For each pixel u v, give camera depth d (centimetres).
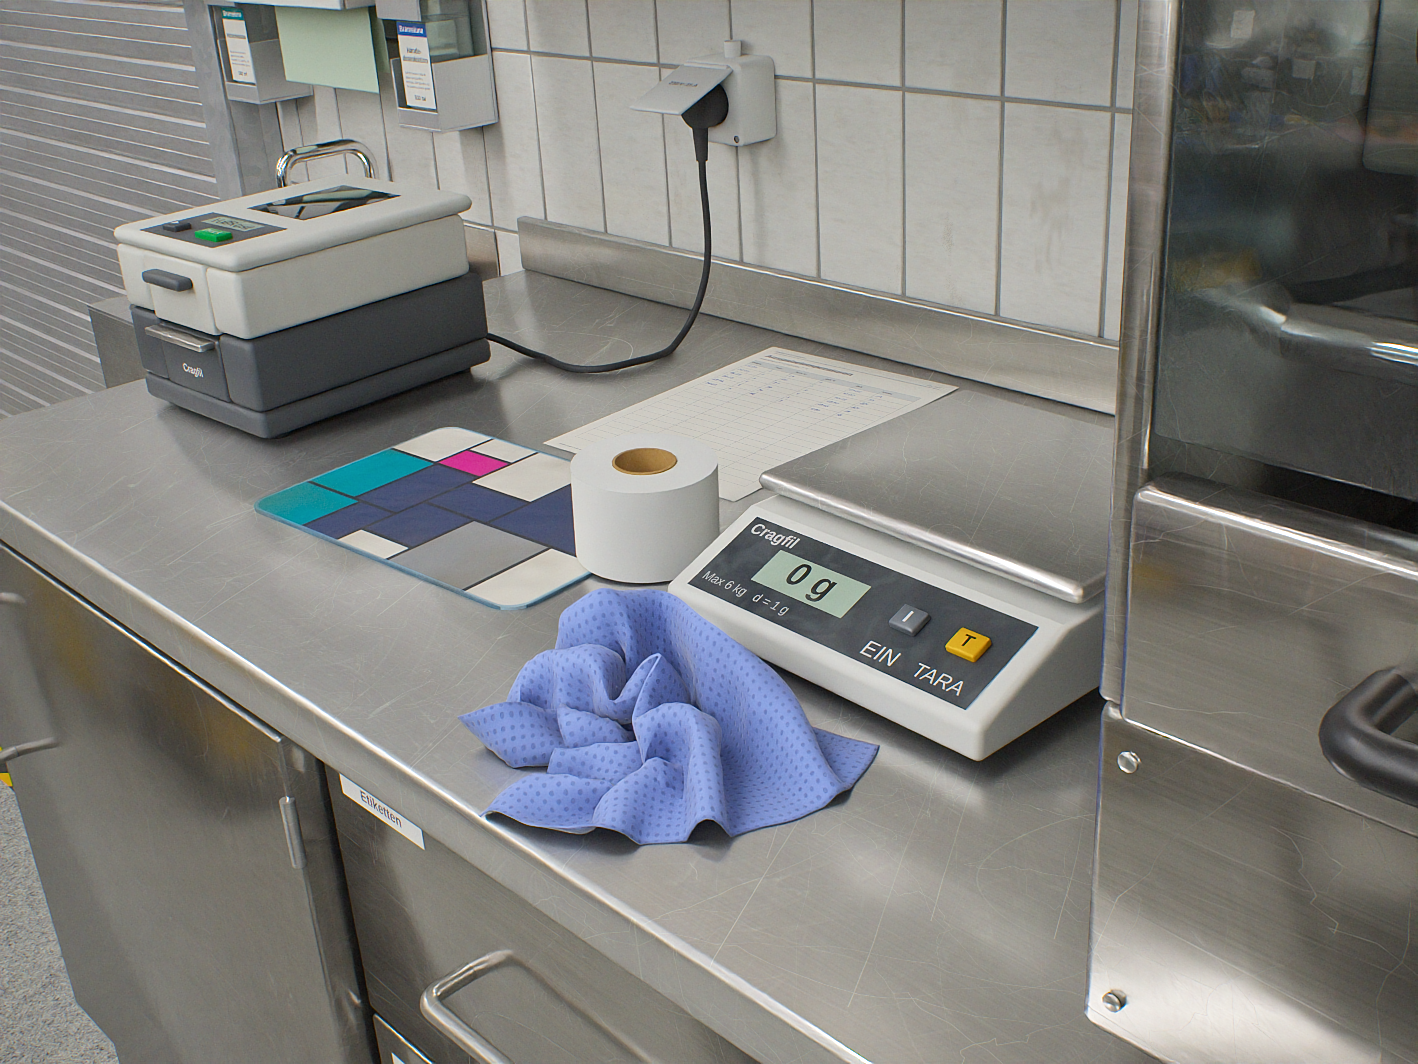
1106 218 123.7
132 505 121.5
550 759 83.1
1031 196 127.9
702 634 85.7
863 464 99.8
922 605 87.9
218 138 210.2
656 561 103.1
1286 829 51.4
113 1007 151.4
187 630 102.4
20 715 140.1
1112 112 120.1
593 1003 83.5
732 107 142.7
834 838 77.2
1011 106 126.4
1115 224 123.0
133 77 228.1
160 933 130.8
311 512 117.6
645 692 84.0
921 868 74.7
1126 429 50.8
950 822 77.9
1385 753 41.6
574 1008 85.3
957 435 103.4
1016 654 82.9
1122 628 53.6
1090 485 94.8
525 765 84.2
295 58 190.8
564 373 144.5
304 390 132.3
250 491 122.7
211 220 136.1
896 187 137.8
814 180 144.7
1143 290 48.6
